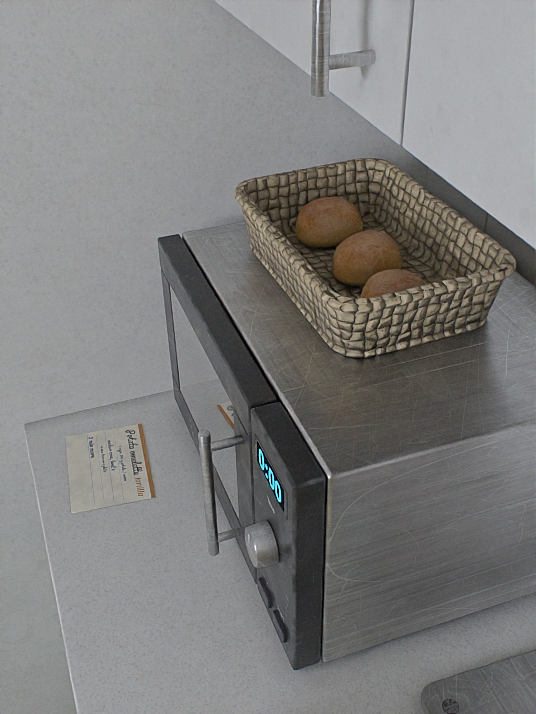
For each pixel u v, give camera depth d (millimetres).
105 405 1212
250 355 840
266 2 730
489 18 432
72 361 1154
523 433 754
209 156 1055
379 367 817
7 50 907
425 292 790
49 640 1453
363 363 822
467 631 895
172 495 1064
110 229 1064
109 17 924
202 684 850
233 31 979
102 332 1144
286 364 823
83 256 1072
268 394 789
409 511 760
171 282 1017
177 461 1114
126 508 1047
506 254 840
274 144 1077
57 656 1484
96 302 1115
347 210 979
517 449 764
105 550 993
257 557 782
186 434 1157
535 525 843
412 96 524
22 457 1215
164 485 1078
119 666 868
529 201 433
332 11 607
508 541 843
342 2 589
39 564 1345
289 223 1033
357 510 733
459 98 474
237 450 866
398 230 1014
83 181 1017
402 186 997
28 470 1232
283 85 1037
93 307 1118
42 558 1340
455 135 486
